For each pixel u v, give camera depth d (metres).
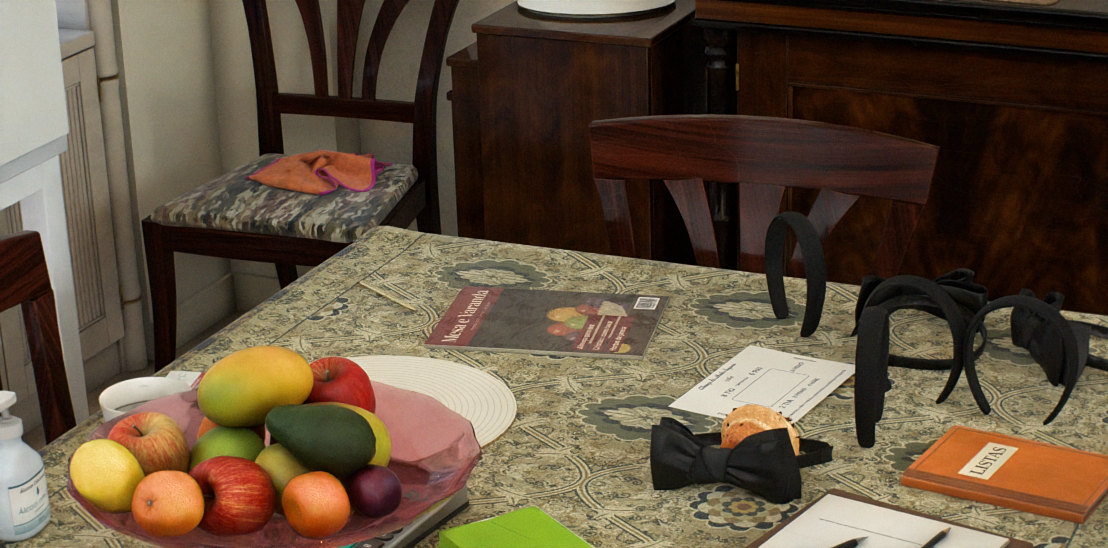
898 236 3.157
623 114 4.042
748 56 3.889
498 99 4.134
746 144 3.243
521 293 2.994
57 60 3.268
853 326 2.866
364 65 4.493
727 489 2.443
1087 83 3.661
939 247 3.880
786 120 3.227
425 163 4.488
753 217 3.245
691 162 3.269
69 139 4.374
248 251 4.224
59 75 3.278
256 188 4.321
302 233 4.174
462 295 2.993
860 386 2.470
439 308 2.968
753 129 3.236
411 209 4.397
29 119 3.225
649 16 4.112
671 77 4.103
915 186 3.147
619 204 3.284
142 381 2.589
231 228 4.224
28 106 3.219
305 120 4.745
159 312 4.355
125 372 4.672
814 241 2.778
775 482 2.391
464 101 4.192
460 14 4.619
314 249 4.178
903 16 3.724
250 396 2.047
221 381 2.047
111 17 4.419
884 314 2.499
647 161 3.281
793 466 2.414
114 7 4.445
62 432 2.914
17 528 2.358
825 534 2.301
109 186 4.524
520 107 4.122
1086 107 3.676
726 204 4.004
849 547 2.262
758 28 3.830
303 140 4.765
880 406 2.589
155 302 4.351
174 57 4.648
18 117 3.200
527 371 2.764
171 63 4.640
